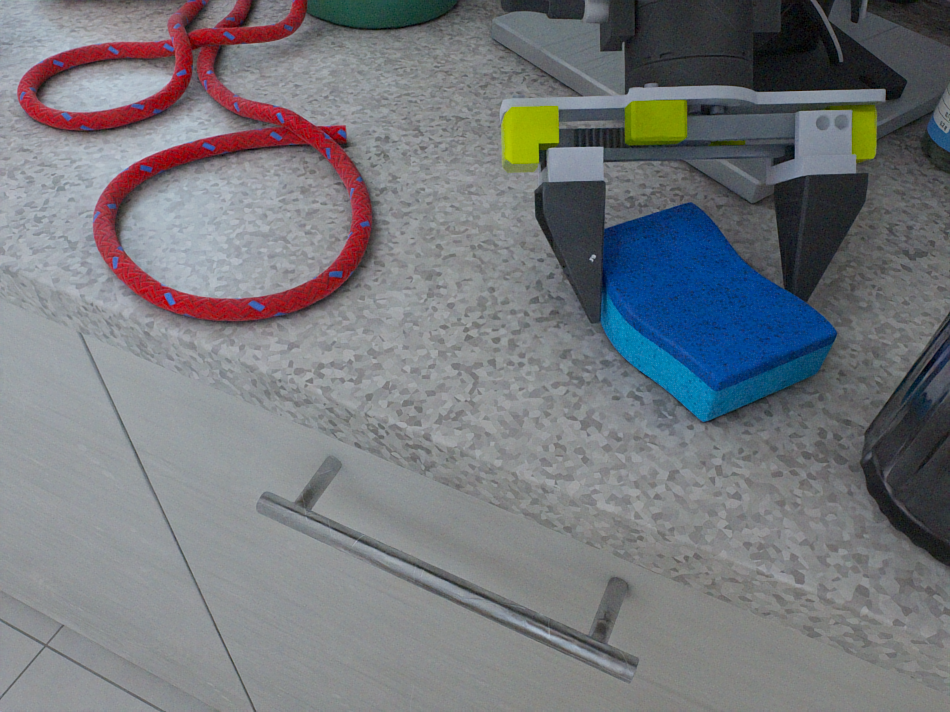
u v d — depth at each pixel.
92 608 0.923
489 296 0.378
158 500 0.599
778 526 0.297
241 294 0.374
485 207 0.425
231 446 0.477
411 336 0.359
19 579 0.992
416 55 0.536
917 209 0.434
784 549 0.291
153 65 0.517
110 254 0.376
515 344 0.357
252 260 0.391
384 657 0.605
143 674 1.145
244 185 0.432
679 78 0.328
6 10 0.564
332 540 0.397
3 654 1.159
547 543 0.394
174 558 0.667
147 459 0.548
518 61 0.534
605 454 0.318
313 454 0.438
